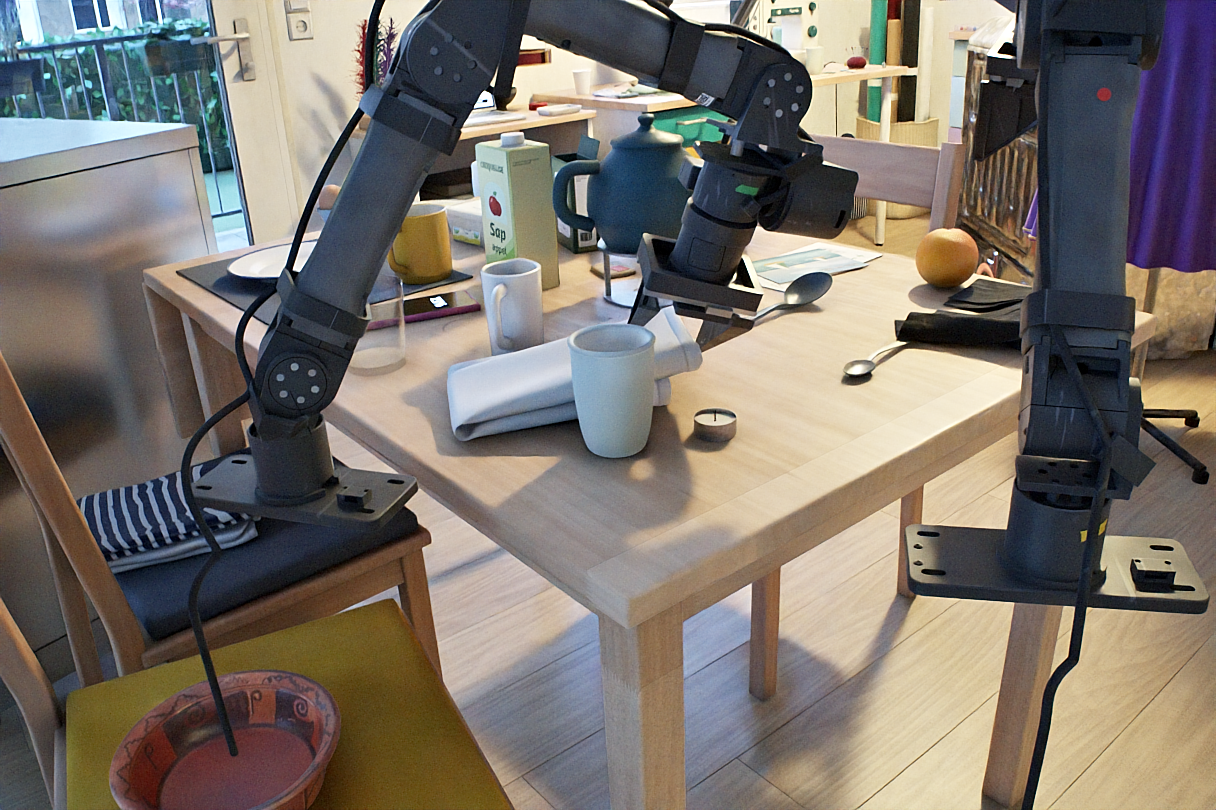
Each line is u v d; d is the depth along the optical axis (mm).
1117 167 589
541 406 873
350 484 790
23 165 1423
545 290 1284
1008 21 2958
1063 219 596
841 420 873
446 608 1909
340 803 868
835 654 1713
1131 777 1395
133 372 1644
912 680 1635
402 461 877
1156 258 1974
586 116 3193
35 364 1505
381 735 949
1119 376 574
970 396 904
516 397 870
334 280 711
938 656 1688
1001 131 890
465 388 919
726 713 1593
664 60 713
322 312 712
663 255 862
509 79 672
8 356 1468
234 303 1305
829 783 1437
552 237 1265
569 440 867
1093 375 583
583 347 835
